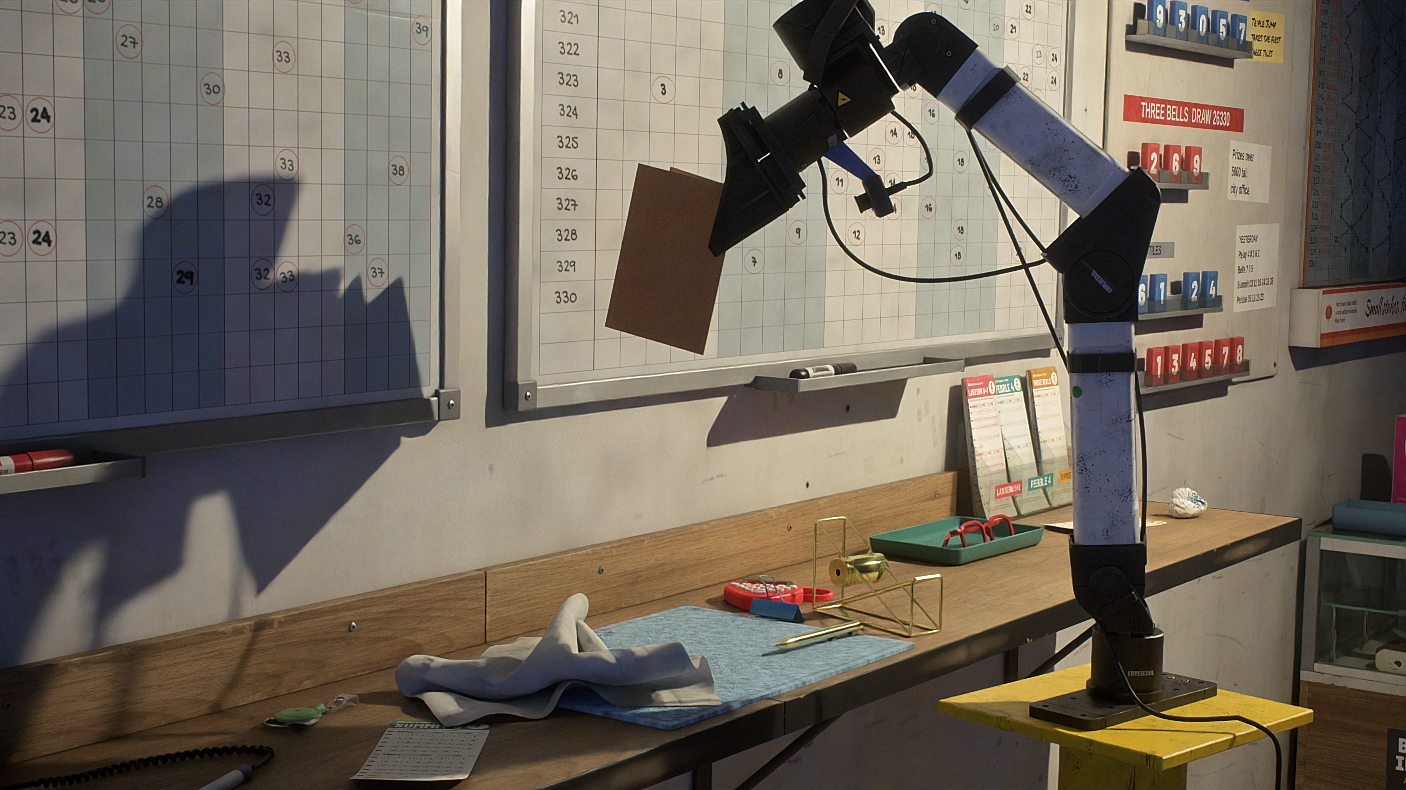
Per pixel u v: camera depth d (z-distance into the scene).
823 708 1.769
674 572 2.157
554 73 1.936
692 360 2.157
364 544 1.796
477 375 1.902
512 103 1.898
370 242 1.752
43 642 1.524
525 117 1.901
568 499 2.028
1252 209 3.501
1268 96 3.524
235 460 1.666
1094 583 1.738
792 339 2.315
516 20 1.888
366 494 1.794
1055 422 2.860
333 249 1.716
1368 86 3.970
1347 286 3.982
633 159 2.047
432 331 1.824
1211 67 3.301
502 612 1.930
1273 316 3.627
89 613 1.557
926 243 2.554
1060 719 1.713
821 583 2.241
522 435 1.962
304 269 1.691
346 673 1.765
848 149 1.762
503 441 1.940
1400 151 4.171
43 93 1.469
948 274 2.608
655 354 2.102
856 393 2.473
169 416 1.586
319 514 1.748
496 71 1.892
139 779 1.458
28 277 1.470
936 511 2.626
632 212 1.810
